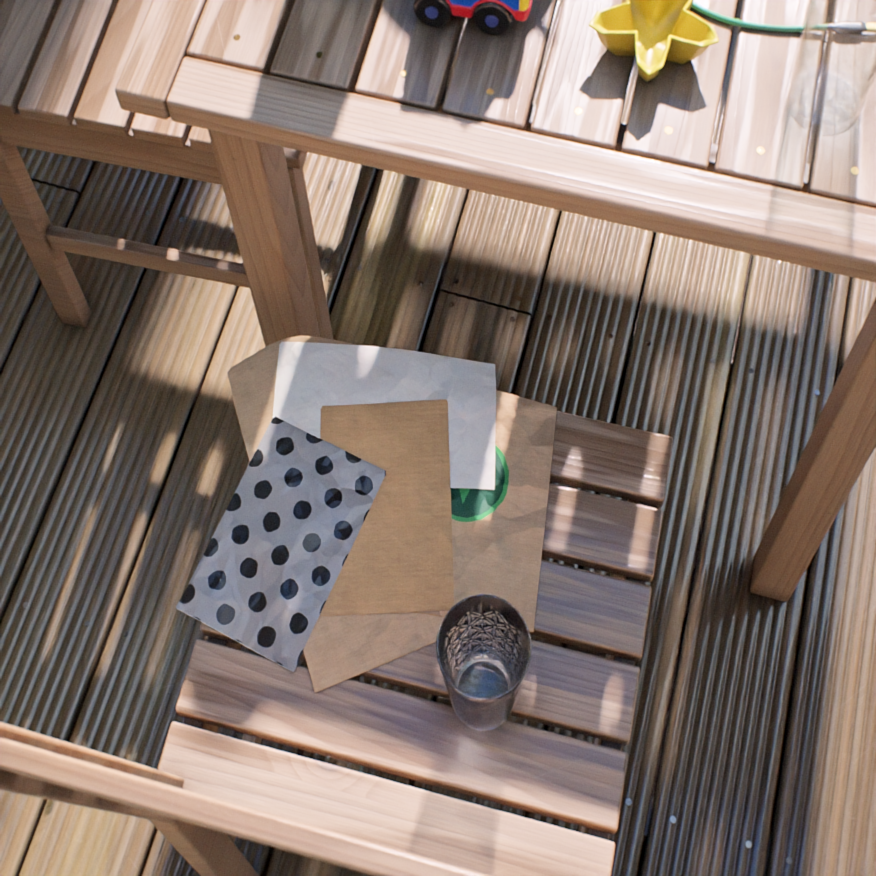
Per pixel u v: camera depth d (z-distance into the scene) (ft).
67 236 5.368
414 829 3.506
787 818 4.916
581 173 3.246
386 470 3.949
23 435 5.726
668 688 5.140
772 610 5.267
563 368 5.779
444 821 3.512
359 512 3.893
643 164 3.251
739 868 4.839
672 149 3.267
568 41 3.430
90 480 5.624
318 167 6.296
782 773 4.995
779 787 4.995
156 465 5.640
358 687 3.679
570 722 3.615
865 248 3.121
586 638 3.717
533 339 5.843
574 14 3.470
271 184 3.915
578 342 5.828
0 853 4.959
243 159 3.793
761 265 5.973
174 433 5.704
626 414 5.669
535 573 3.801
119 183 6.297
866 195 3.187
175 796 2.203
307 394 4.079
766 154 3.250
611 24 3.380
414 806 3.532
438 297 5.961
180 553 5.460
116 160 4.785
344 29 3.476
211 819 2.187
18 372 5.864
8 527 5.545
